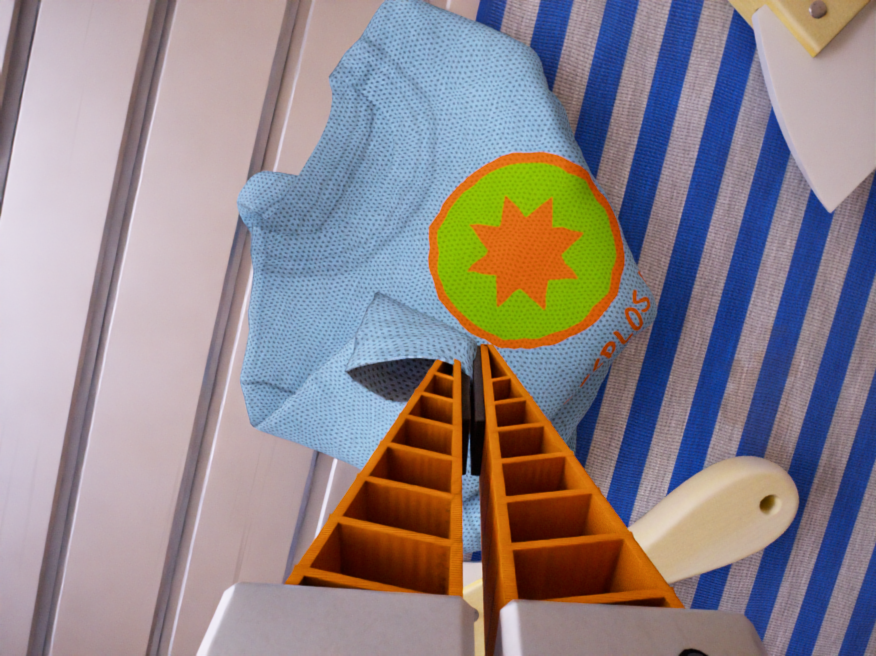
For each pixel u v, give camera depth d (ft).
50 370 0.773
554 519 0.274
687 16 0.736
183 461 0.794
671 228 0.767
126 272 0.761
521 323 0.714
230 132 0.746
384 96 0.736
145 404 0.783
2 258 0.753
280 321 0.768
